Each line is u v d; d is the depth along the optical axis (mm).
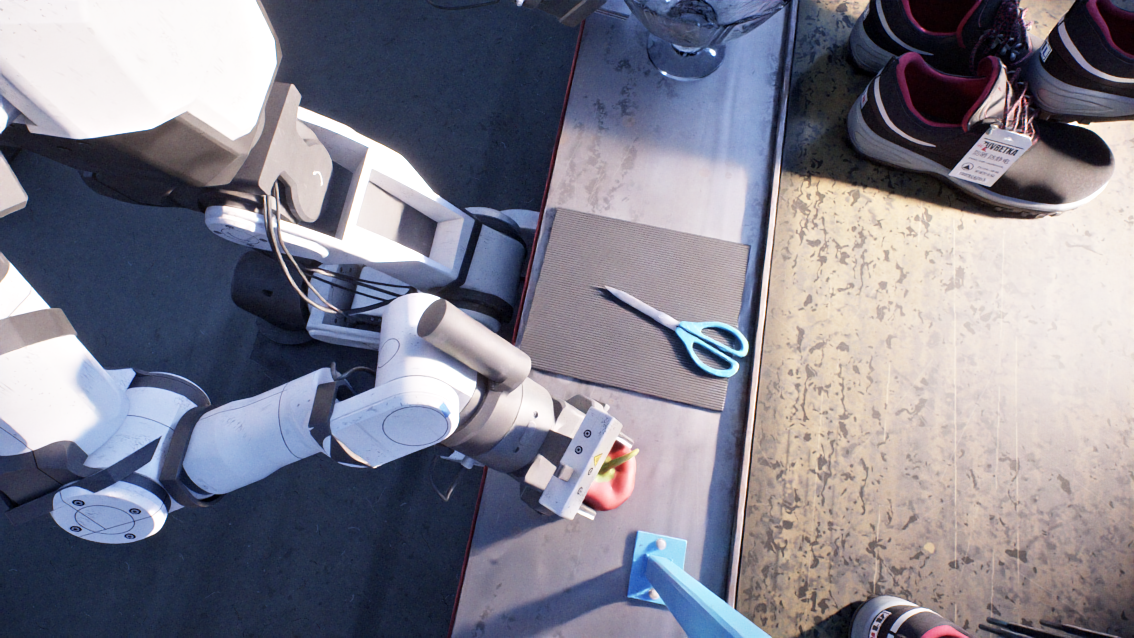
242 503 1460
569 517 507
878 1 770
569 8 843
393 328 506
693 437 726
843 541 688
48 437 456
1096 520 684
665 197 815
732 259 783
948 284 767
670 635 668
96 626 1396
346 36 1829
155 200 755
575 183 826
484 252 945
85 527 489
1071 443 708
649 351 754
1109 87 665
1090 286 759
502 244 969
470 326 478
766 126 839
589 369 750
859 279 773
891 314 759
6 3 365
